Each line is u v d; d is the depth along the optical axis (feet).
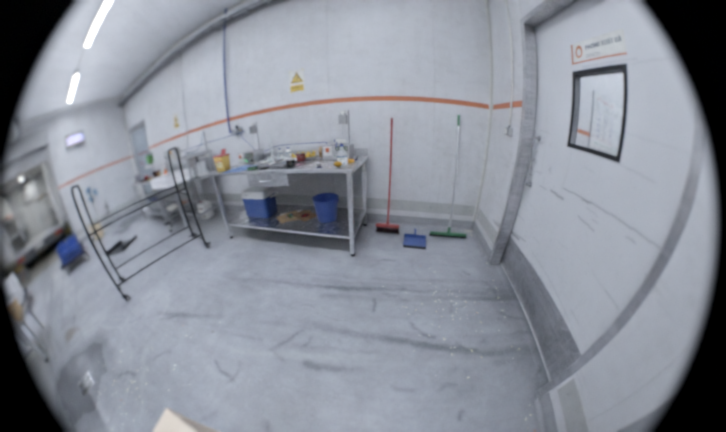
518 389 2.285
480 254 6.232
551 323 2.714
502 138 5.034
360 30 5.193
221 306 4.409
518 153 4.169
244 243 7.217
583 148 2.157
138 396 1.627
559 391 1.550
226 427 1.881
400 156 7.131
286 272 5.783
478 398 2.384
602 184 1.796
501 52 3.981
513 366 2.743
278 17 5.197
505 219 4.988
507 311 4.017
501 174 5.265
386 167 7.436
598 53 1.082
